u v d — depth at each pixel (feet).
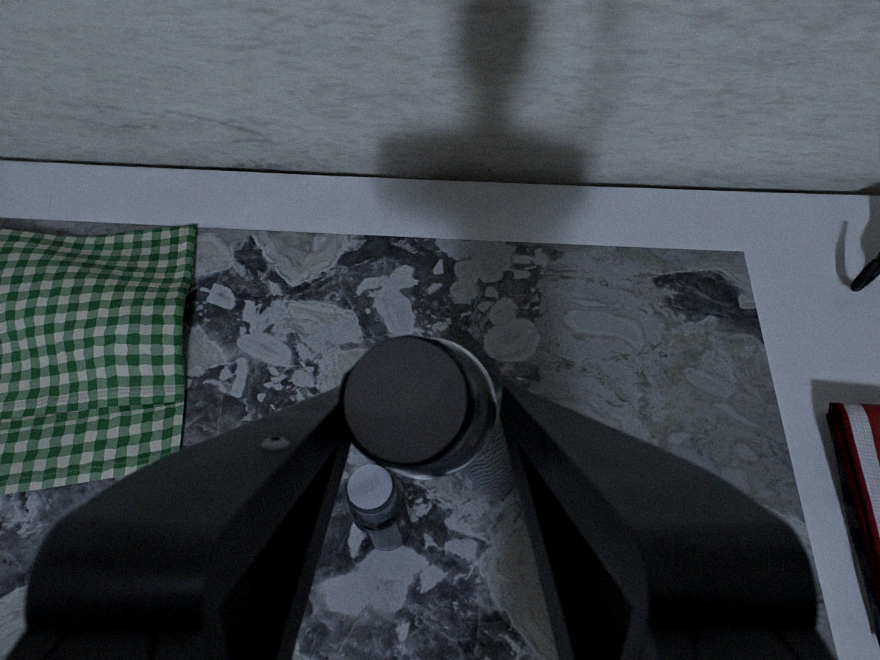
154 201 1.837
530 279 1.671
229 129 1.829
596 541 0.276
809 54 1.493
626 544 0.242
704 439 1.435
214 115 1.786
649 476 0.286
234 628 0.323
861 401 1.481
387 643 1.231
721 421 1.457
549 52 1.531
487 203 1.815
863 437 1.332
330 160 1.911
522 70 1.581
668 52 1.510
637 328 1.588
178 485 0.268
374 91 1.670
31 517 1.369
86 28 1.568
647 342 1.567
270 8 1.481
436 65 1.585
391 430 0.379
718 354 1.546
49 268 1.605
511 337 1.580
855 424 1.346
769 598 0.225
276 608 0.332
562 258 1.705
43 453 1.435
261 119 1.786
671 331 1.582
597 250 1.717
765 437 1.435
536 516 0.381
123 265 1.673
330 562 1.309
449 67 1.588
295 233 1.764
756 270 1.678
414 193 1.839
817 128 1.683
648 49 1.506
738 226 1.756
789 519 1.341
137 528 0.231
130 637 0.218
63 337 1.507
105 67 1.668
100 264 1.657
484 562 1.304
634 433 1.444
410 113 1.727
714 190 1.830
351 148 1.860
